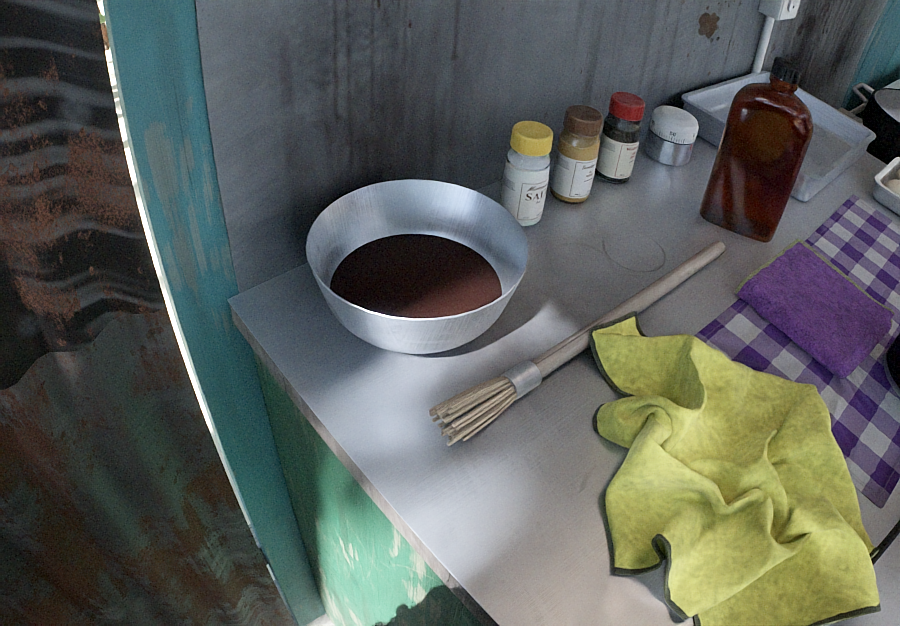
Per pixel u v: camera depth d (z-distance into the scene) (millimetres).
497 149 677
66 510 602
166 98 413
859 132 857
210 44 405
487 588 394
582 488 449
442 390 507
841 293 590
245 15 407
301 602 1093
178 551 771
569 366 529
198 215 496
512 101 644
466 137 635
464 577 400
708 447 471
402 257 566
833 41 1147
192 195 480
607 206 690
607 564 407
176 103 421
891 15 1324
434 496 442
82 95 371
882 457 464
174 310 545
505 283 540
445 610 501
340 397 497
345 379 510
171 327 547
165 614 849
